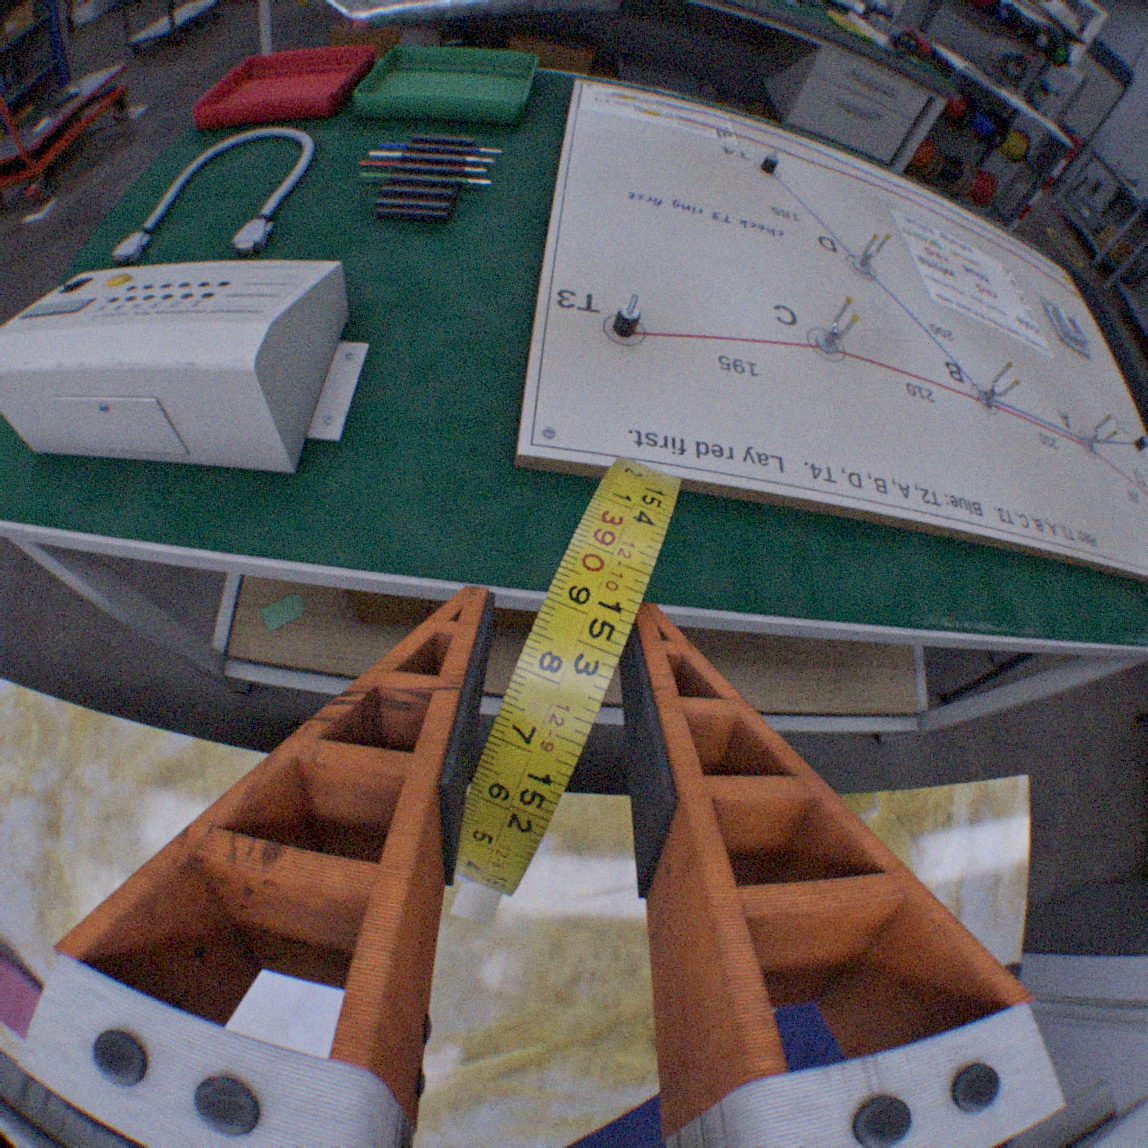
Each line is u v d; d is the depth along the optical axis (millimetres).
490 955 318
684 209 553
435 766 57
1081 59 2336
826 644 1177
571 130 585
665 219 539
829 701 1132
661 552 418
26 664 977
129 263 431
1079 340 666
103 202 1542
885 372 516
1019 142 1715
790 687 1127
